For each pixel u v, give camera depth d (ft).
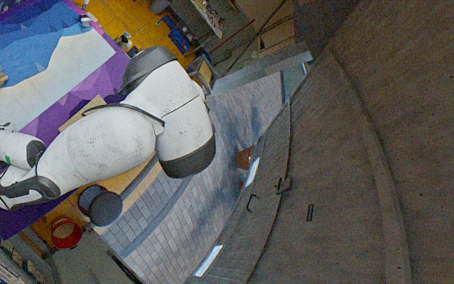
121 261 2.454
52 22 3.218
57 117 2.796
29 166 1.246
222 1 3.329
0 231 2.395
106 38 3.119
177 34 6.204
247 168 3.587
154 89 0.629
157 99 0.618
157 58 0.632
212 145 0.433
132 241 4.511
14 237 3.417
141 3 6.938
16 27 3.207
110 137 0.628
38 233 4.868
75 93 2.878
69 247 3.995
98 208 3.830
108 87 2.886
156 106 0.621
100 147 0.662
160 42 6.371
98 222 3.734
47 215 5.013
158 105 0.614
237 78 3.140
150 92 0.643
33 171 1.004
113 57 3.019
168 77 0.592
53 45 3.095
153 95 0.632
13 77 2.971
